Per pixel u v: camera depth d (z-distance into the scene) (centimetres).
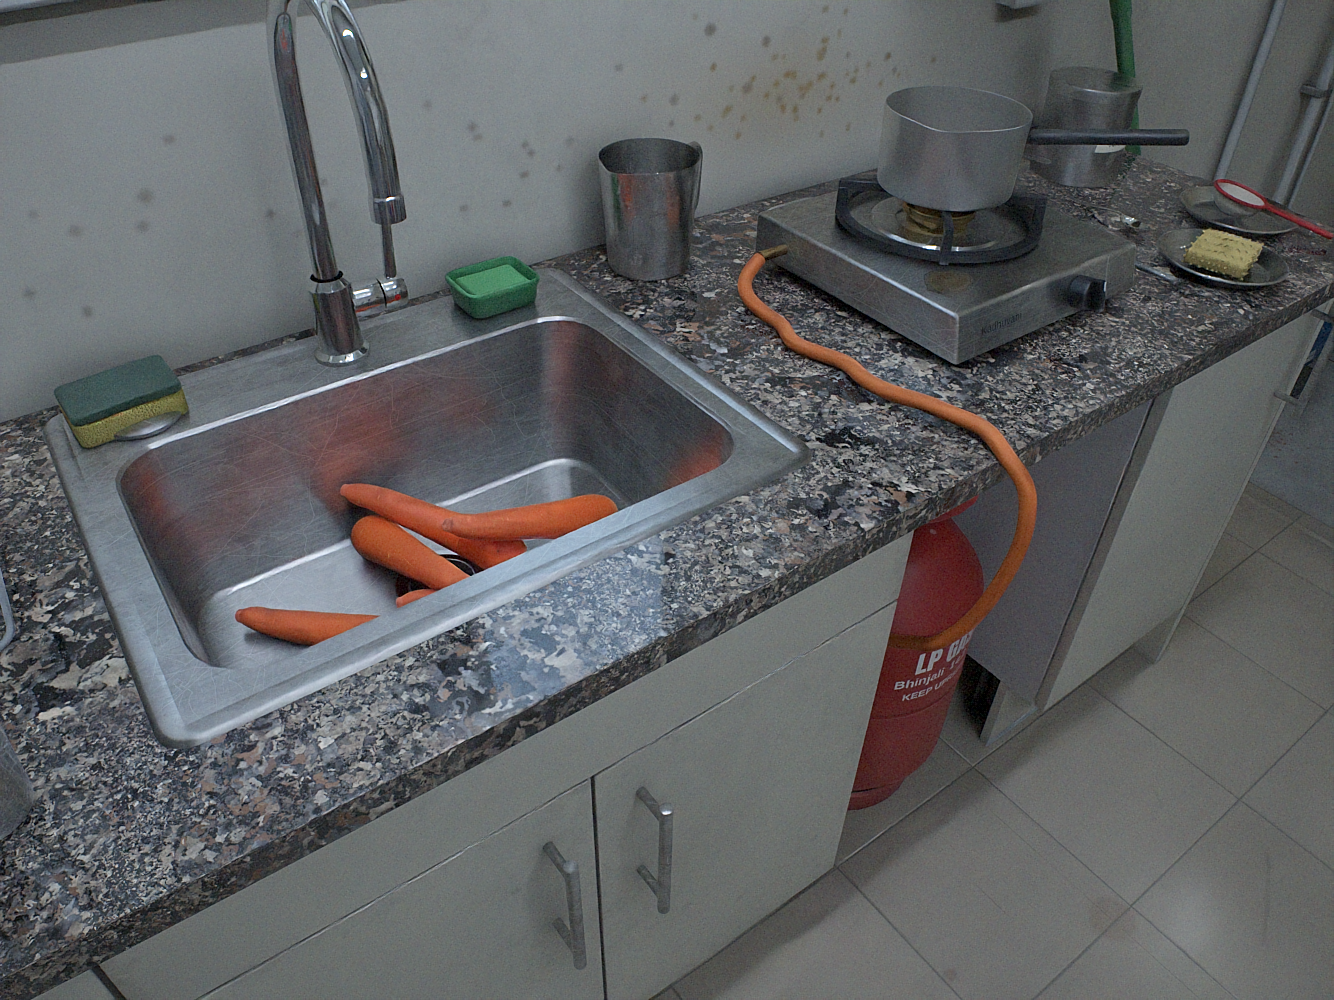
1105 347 98.5
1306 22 189.2
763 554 73.2
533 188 105.5
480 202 102.5
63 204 79.0
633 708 76.6
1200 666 173.9
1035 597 138.9
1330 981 128.9
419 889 72.3
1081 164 130.9
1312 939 133.7
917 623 121.9
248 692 61.7
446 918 76.7
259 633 88.9
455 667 64.1
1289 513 208.6
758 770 96.4
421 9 88.2
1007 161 96.2
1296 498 212.8
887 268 97.2
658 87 108.0
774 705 90.9
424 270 102.9
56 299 82.6
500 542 92.7
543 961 90.9
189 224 86.1
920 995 127.9
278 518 92.9
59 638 65.2
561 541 73.6
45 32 71.9
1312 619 183.5
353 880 66.9
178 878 51.9
